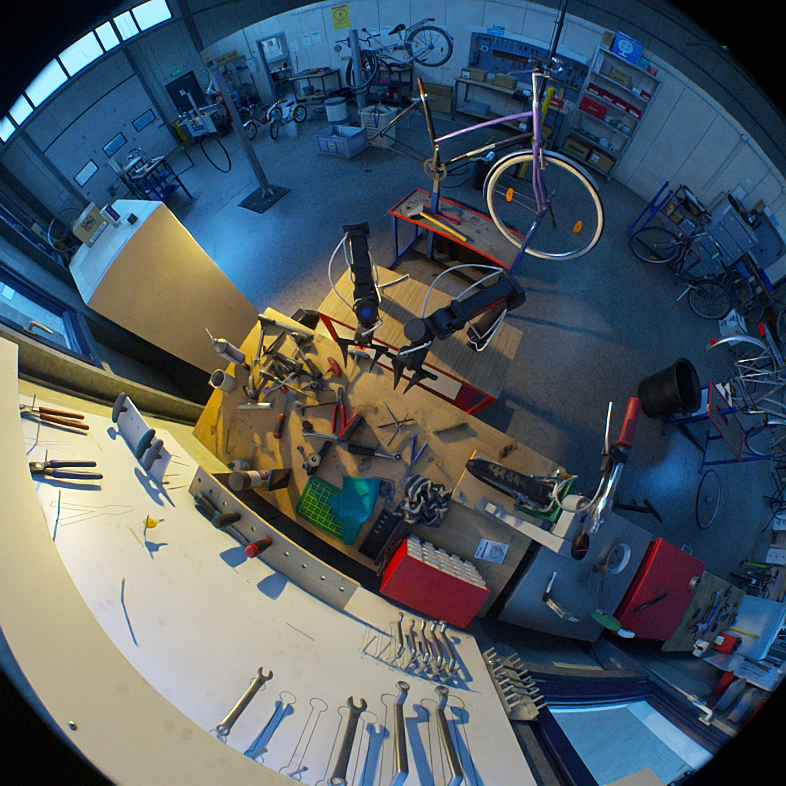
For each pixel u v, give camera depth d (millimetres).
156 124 2612
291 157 2736
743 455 1537
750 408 828
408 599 648
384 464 964
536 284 2076
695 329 1967
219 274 1331
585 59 948
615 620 619
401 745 152
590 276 2105
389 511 915
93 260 690
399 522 871
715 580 631
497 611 820
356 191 2420
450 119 2957
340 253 2195
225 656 219
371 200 2368
